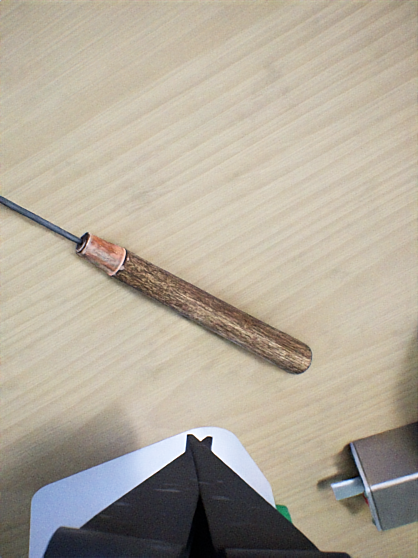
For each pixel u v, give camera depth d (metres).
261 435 0.339
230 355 0.298
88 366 0.289
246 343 0.275
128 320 0.275
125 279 0.246
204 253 0.259
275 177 0.241
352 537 0.422
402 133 0.237
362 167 0.244
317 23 0.207
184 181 0.236
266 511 0.133
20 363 0.282
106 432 0.320
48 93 0.209
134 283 0.248
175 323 0.280
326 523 0.406
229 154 0.232
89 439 0.321
